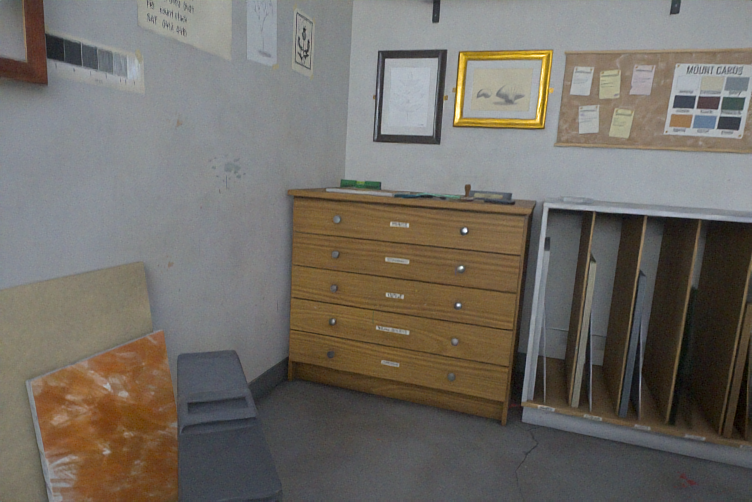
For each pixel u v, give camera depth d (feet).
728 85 7.094
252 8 5.964
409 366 6.951
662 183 7.564
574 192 7.977
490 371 6.590
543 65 7.814
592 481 5.580
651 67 7.365
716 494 5.475
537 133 8.034
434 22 8.287
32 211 3.692
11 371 3.520
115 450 4.208
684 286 6.145
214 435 3.150
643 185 7.650
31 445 3.629
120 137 4.367
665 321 6.849
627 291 6.614
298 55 7.102
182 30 4.911
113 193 4.361
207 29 5.251
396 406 7.078
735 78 7.056
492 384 6.606
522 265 6.333
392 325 6.948
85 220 4.125
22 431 3.573
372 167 9.001
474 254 6.447
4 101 3.422
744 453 6.021
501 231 6.298
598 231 7.942
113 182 4.348
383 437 6.240
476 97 8.215
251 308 6.677
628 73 7.475
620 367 6.488
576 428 6.620
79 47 3.897
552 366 8.030
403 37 8.508
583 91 7.693
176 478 4.830
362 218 6.874
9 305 3.528
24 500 3.564
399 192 7.195
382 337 7.022
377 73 8.669
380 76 8.669
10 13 3.397
